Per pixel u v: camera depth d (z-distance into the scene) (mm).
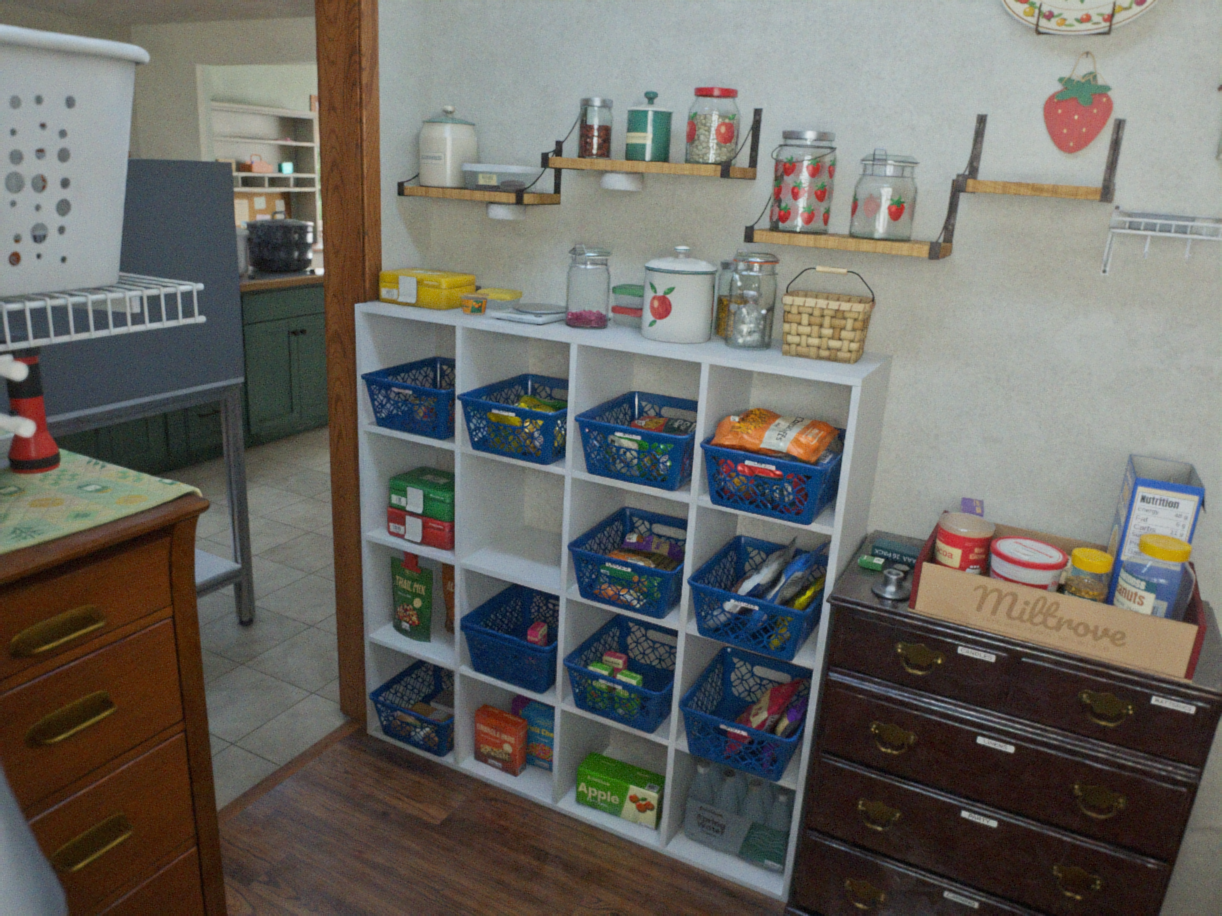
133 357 2535
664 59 2021
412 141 2296
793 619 1813
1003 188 1619
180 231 2589
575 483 2065
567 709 2208
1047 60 1683
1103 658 1509
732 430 1832
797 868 1909
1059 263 1756
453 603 2473
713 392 1874
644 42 2033
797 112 1916
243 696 2711
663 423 2073
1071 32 1609
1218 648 1573
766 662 2208
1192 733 1476
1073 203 1720
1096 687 1530
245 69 7770
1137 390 1745
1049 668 1559
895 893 1789
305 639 3052
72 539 1088
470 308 2125
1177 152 1623
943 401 1920
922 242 1793
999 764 1628
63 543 1075
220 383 2818
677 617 2030
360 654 2557
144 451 4305
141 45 6775
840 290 1964
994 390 1867
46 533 1087
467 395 2118
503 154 2268
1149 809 1524
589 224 2205
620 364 2161
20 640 1063
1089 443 1807
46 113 1021
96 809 1204
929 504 1985
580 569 2054
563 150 2189
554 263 2275
